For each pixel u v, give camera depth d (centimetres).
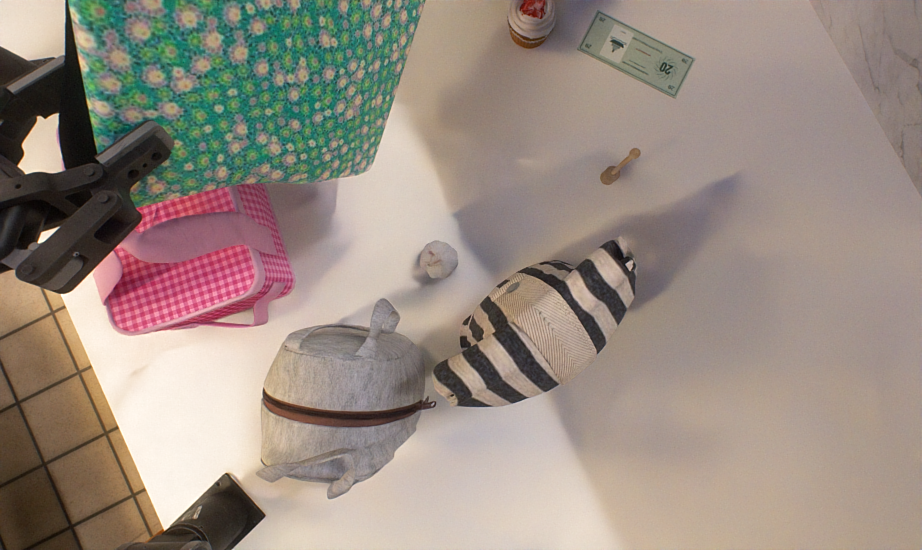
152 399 56.8
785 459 56.1
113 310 47.3
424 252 54.5
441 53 59.5
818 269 57.6
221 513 51.4
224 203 48.3
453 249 55.0
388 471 56.2
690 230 58.0
